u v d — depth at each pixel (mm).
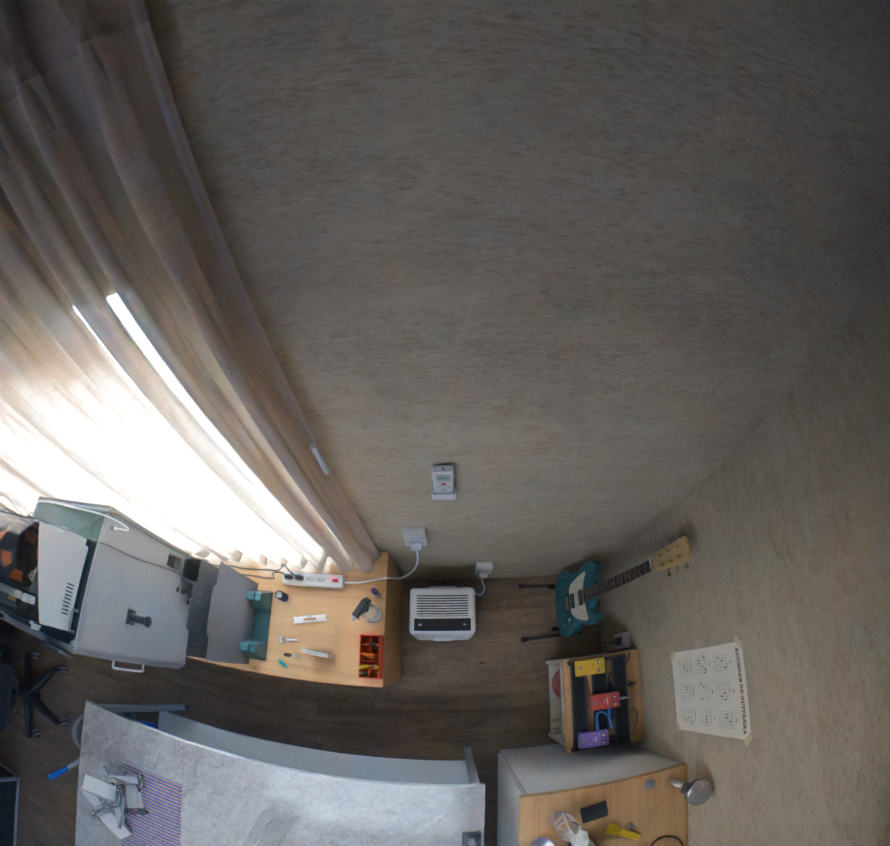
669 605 1200
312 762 1338
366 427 821
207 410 586
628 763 1009
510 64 273
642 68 253
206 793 856
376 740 1576
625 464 960
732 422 790
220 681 1720
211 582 1242
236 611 1260
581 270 491
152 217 334
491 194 406
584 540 1507
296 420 728
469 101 311
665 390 702
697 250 437
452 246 471
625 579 1304
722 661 832
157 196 296
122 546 1044
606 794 829
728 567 894
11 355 440
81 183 262
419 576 1995
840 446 525
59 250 317
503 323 582
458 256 484
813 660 506
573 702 1266
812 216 341
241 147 338
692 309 527
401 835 817
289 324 580
